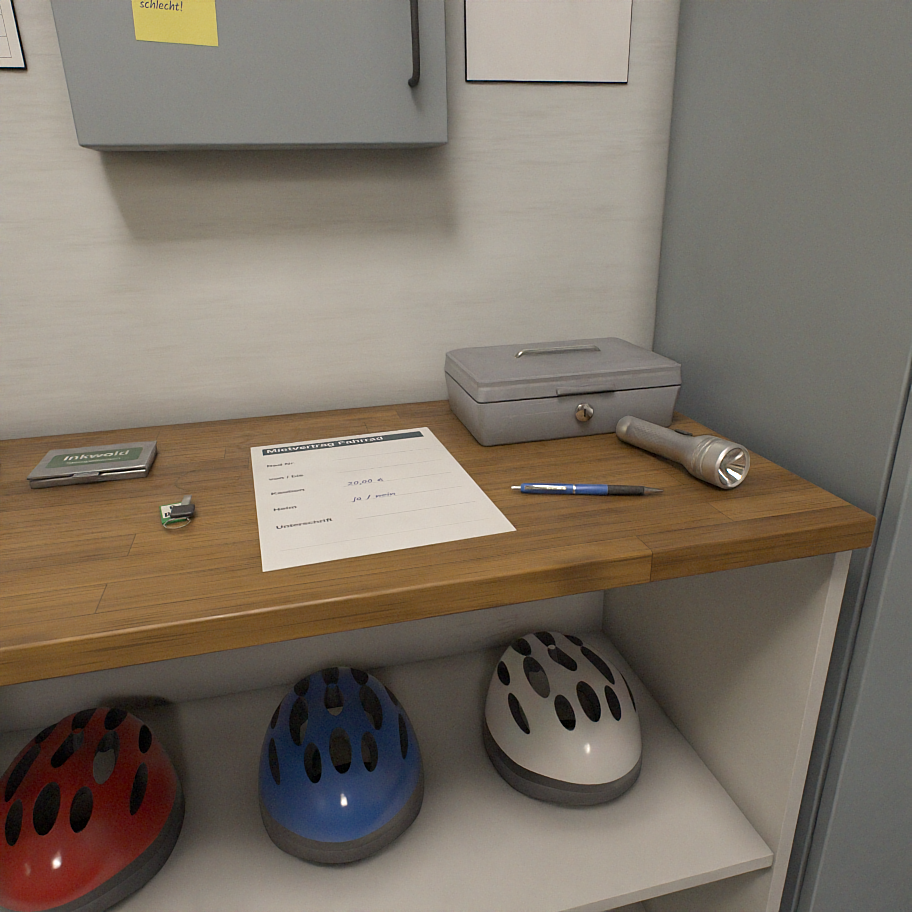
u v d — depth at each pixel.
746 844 0.788
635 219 0.961
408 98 0.757
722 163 0.826
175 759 0.925
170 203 0.817
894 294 0.615
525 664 0.915
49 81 0.749
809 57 0.680
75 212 0.796
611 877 0.754
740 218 0.805
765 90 0.743
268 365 0.907
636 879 0.751
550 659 0.903
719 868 0.761
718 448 0.657
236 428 0.876
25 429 0.862
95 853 0.695
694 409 0.939
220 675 1.030
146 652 0.483
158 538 0.599
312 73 0.727
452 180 0.885
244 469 0.745
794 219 0.722
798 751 0.719
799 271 0.723
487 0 0.821
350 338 0.921
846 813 0.773
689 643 0.904
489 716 0.912
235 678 1.038
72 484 0.714
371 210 0.873
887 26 0.593
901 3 0.578
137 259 0.828
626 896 0.738
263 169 0.828
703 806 0.837
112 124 0.700
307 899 0.738
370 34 0.728
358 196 0.864
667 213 0.952
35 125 0.760
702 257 0.885
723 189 0.829
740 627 0.792
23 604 0.506
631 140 0.922
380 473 0.725
